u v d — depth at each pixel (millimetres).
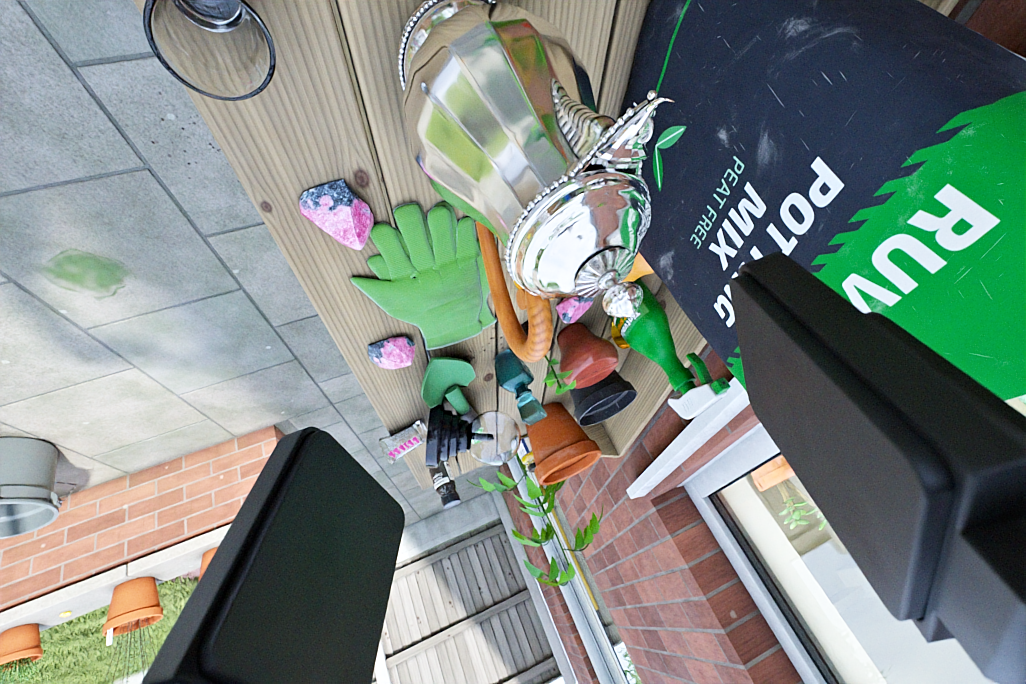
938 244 218
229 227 1245
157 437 1846
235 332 1562
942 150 207
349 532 76
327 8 266
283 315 1590
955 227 209
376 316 507
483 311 578
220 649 51
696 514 1157
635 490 1139
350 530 77
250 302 1484
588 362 655
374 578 78
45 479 1546
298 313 1612
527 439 1058
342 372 2009
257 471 1994
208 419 1892
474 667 4049
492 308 589
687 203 363
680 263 395
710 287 369
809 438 56
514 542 4565
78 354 1375
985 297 207
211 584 56
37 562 1765
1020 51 313
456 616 4248
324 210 353
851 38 236
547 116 219
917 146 215
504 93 221
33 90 862
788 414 60
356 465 84
